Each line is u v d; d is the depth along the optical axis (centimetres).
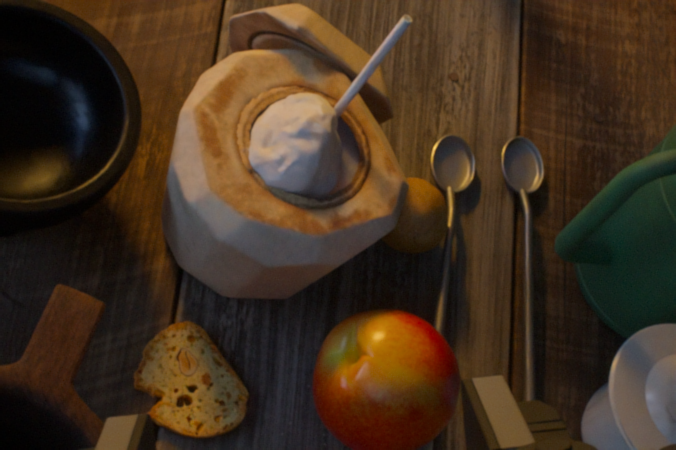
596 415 78.7
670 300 79.8
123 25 82.8
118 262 76.1
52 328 55.0
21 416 55.5
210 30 84.7
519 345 82.2
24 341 72.4
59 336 54.9
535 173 87.6
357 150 75.0
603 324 84.8
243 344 76.4
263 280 72.5
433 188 80.7
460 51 90.4
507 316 82.8
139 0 83.9
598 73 93.5
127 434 22.4
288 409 75.6
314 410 76.1
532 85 91.1
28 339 72.5
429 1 91.3
